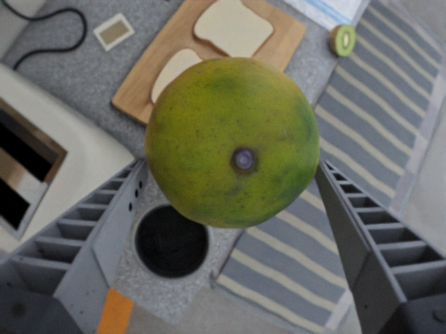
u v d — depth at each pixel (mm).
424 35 1625
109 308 1224
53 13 433
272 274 1343
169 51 437
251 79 105
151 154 113
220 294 1307
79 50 441
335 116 1460
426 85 1566
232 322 1303
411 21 1621
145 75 429
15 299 56
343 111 1470
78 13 440
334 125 1455
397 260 80
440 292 71
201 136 100
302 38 493
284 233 1369
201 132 100
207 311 1294
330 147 1440
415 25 1622
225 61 112
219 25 438
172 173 106
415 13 1636
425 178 1513
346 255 94
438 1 1694
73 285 66
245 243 1336
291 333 1332
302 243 1376
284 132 103
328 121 1452
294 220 1381
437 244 1488
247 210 110
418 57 1586
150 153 114
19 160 246
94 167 255
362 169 1453
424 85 1565
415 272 68
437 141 1551
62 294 60
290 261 1360
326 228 1398
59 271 68
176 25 443
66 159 244
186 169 102
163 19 464
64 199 241
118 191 105
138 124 443
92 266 78
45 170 283
